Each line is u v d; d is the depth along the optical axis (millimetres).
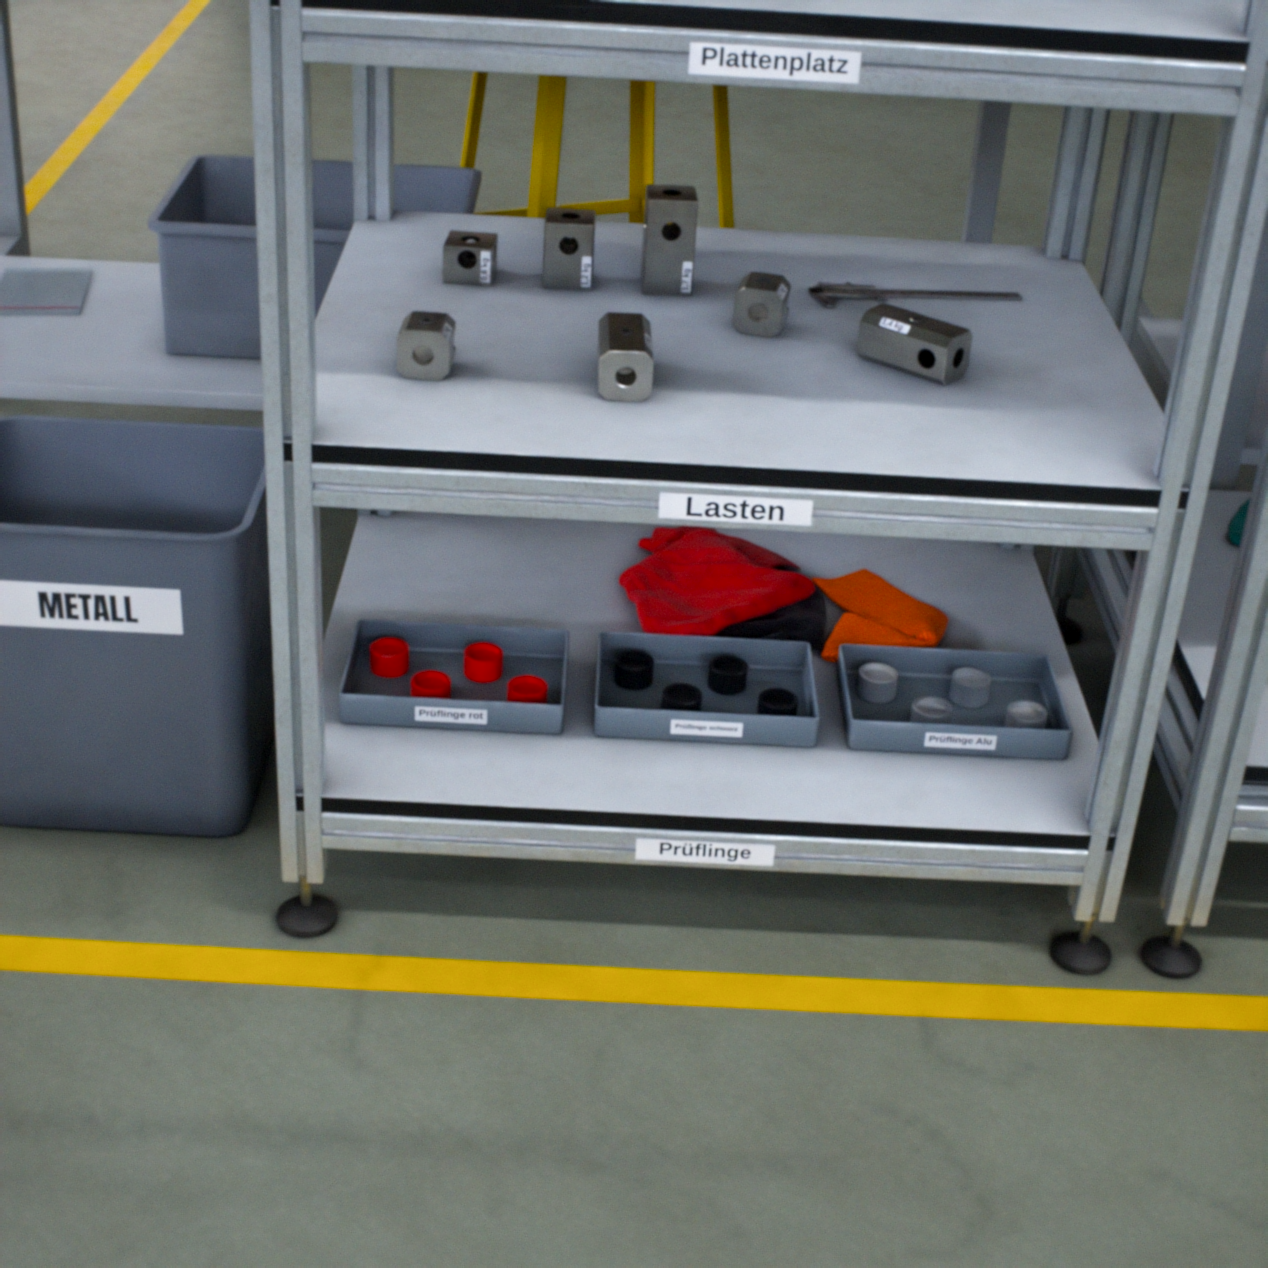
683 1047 1841
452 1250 1615
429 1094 1769
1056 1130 1771
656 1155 1720
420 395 1795
